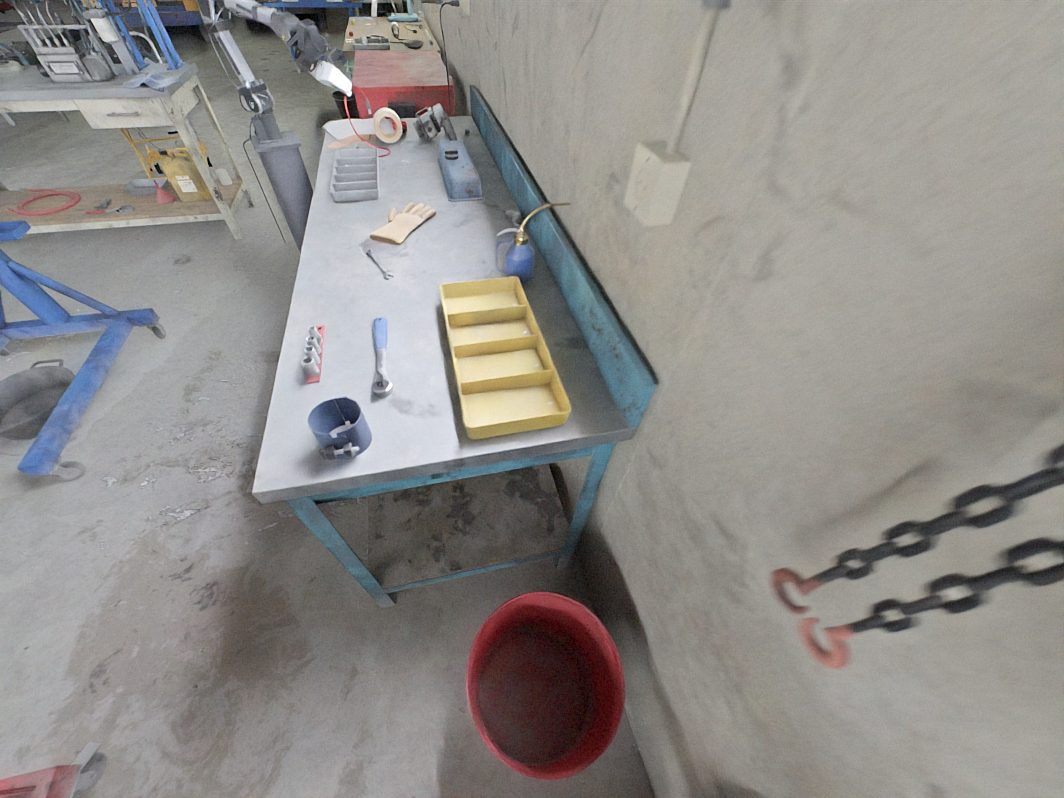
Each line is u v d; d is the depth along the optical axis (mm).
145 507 1555
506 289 1036
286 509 1563
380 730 1146
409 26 3556
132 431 1778
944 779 351
